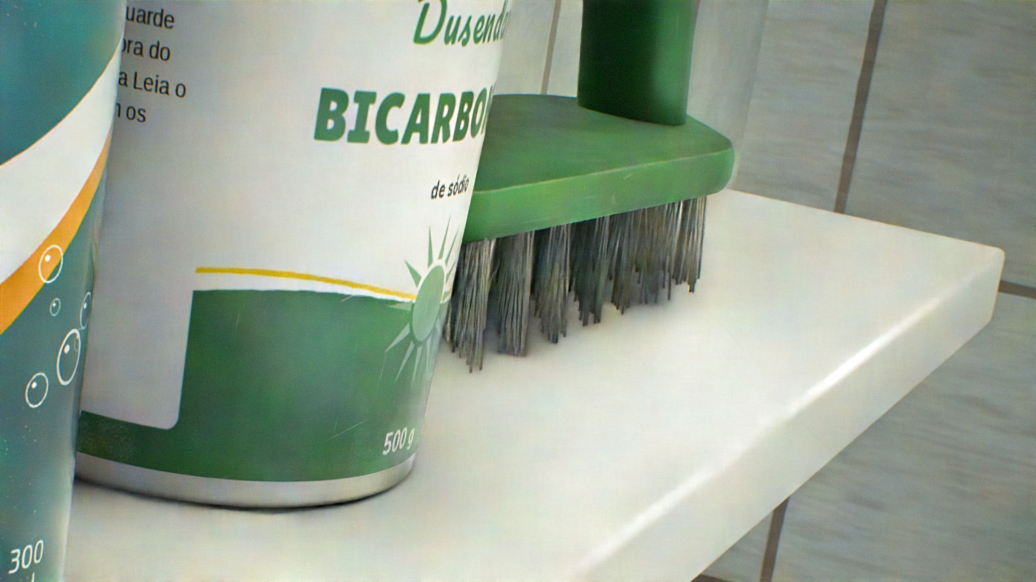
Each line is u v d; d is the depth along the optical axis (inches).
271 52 13.52
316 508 14.74
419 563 14.06
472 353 18.34
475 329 18.32
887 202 38.36
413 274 14.54
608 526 15.28
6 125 10.60
